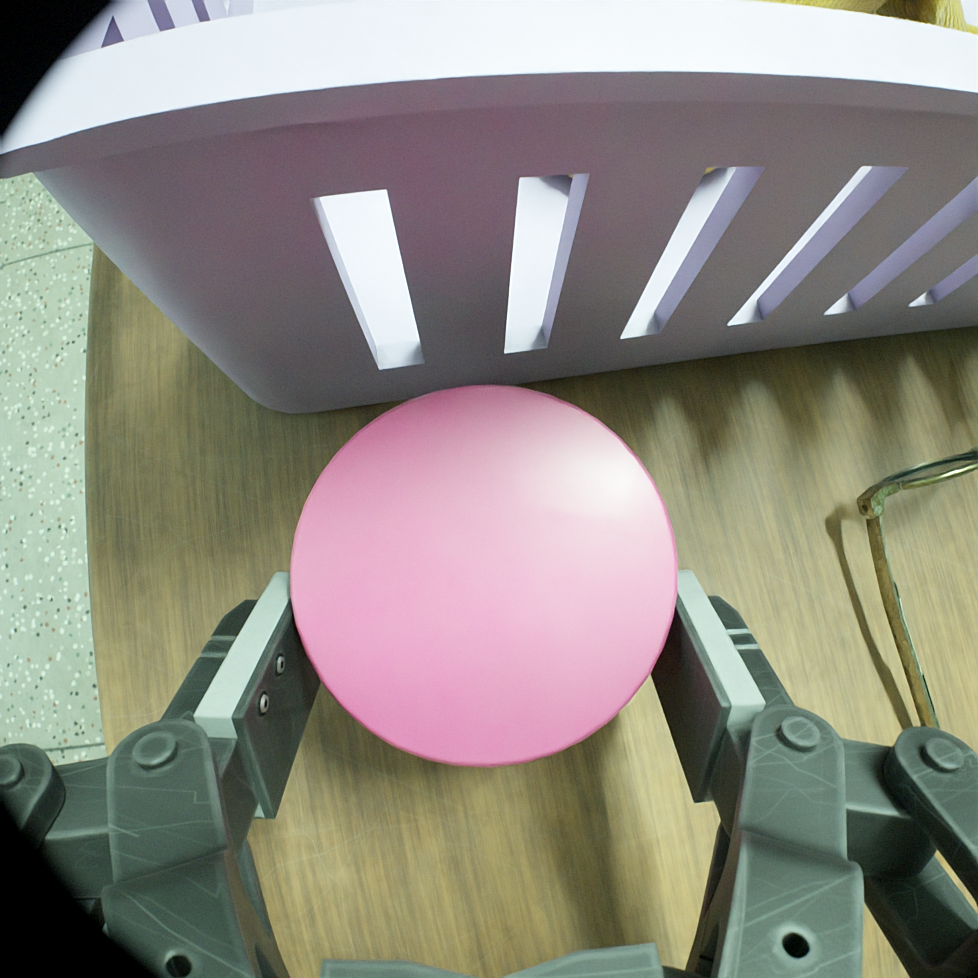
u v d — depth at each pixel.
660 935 0.128
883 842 0.068
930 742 0.069
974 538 0.166
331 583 0.088
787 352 0.172
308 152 0.064
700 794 0.086
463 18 0.052
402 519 0.092
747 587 0.152
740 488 0.159
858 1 0.149
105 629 0.126
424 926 0.121
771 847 0.053
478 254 0.092
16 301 0.909
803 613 0.153
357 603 0.088
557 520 0.096
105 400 0.139
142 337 0.144
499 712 0.087
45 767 0.056
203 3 0.124
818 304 0.139
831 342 0.175
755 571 0.153
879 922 0.069
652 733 0.139
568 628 0.092
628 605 0.094
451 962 0.120
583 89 0.054
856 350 0.176
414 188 0.074
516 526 0.095
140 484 0.135
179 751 0.062
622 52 0.054
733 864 0.054
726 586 0.151
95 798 0.059
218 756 0.068
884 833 0.068
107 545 0.131
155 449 0.138
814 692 0.148
